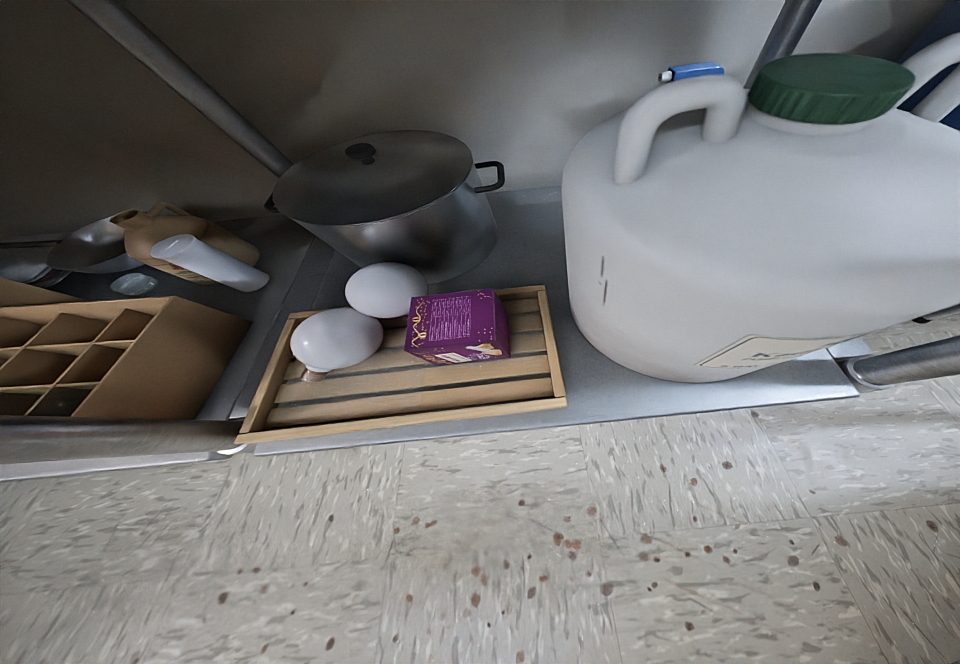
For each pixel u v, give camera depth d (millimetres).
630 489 517
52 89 456
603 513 500
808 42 491
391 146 446
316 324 369
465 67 479
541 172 687
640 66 501
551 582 454
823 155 169
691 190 182
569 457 552
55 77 443
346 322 378
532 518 502
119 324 417
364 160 409
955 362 286
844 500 489
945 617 409
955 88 199
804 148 172
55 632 457
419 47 450
